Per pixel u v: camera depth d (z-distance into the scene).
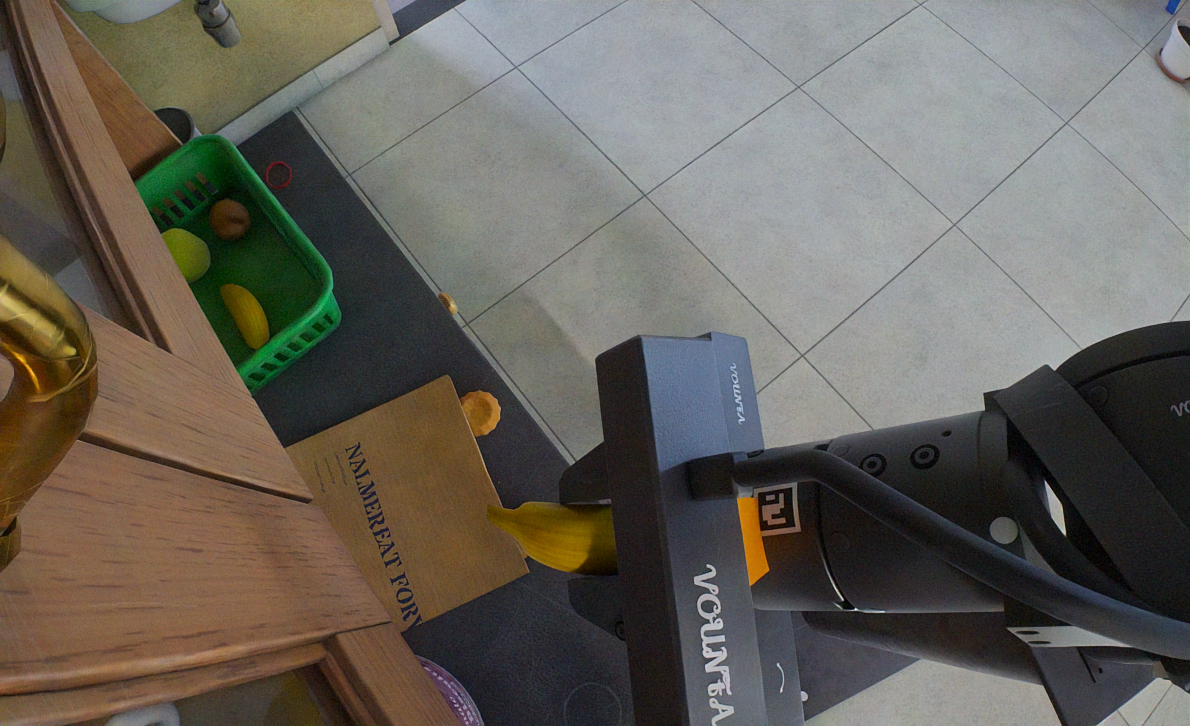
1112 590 0.117
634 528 0.178
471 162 1.750
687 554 0.168
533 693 0.547
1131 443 0.131
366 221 0.712
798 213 1.652
